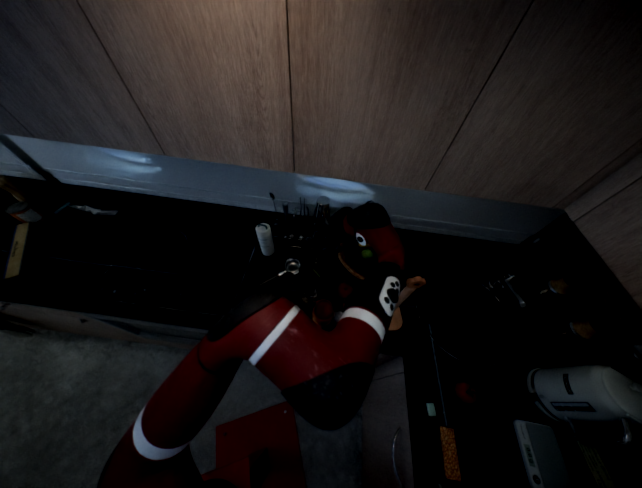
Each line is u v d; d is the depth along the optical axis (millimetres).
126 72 495
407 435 768
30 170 1037
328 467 1264
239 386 1458
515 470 667
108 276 924
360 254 1011
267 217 1148
